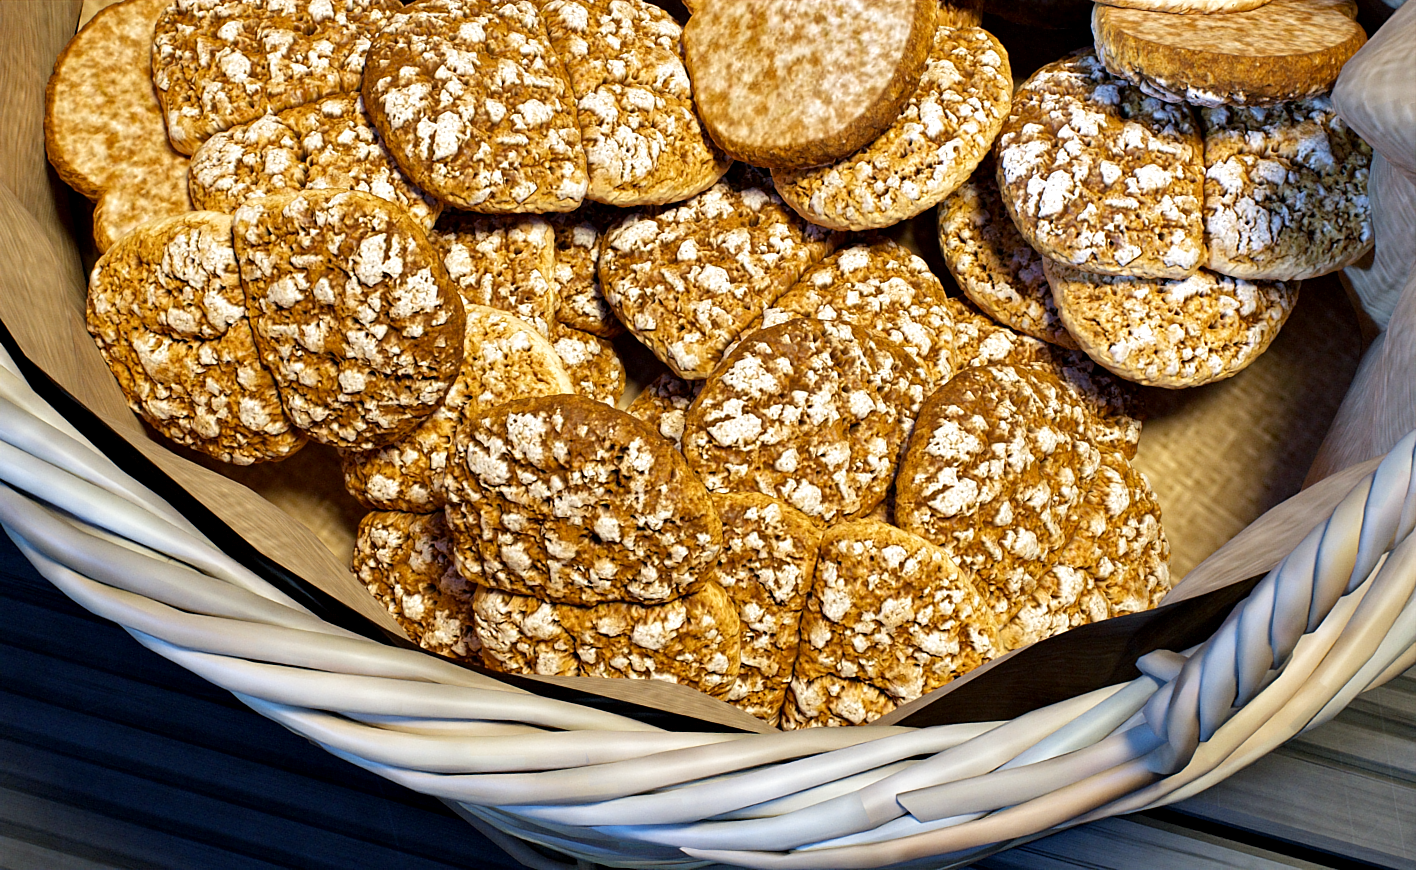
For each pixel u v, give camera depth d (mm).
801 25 965
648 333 977
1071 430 956
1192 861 1002
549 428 881
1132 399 1001
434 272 912
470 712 735
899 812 728
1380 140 860
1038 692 829
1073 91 972
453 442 900
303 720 742
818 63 959
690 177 975
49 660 1021
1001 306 991
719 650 906
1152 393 1020
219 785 1010
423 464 948
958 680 771
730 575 916
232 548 1035
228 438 951
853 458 936
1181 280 962
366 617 760
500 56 961
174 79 971
